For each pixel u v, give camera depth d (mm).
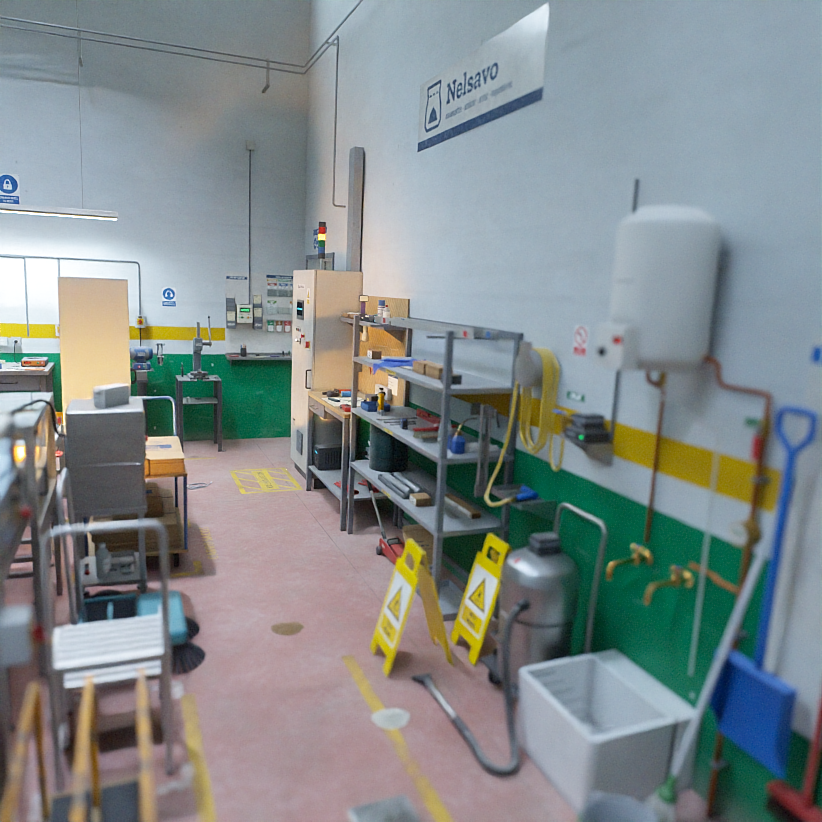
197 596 3979
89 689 1976
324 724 2869
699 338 2288
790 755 2182
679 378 2591
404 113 5034
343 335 6027
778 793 2127
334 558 4636
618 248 2371
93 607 3447
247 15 7234
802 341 2111
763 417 2192
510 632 2805
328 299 5917
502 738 2832
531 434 3558
